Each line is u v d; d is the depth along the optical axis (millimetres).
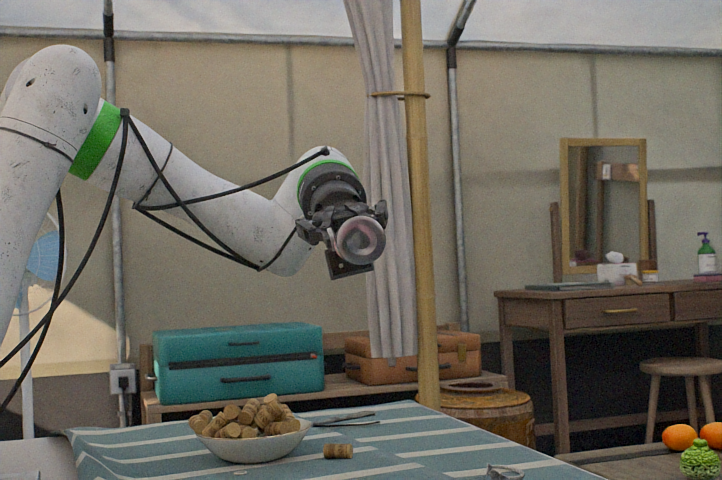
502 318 3610
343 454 1432
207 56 3399
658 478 1652
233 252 1418
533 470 1307
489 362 3706
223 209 1389
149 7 3239
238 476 1352
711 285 3380
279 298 3443
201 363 2833
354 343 3171
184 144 3368
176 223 3352
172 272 3340
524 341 3740
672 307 3358
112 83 3246
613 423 3723
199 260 3368
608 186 3756
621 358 3877
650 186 3956
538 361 3755
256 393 2883
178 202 1343
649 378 3920
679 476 1659
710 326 4031
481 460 1390
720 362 3390
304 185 1327
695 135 4035
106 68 3246
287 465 1412
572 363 3815
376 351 2076
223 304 3379
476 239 3711
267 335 2900
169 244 3339
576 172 3709
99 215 3261
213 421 1425
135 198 1357
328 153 1394
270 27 3446
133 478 1357
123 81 3312
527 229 3762
